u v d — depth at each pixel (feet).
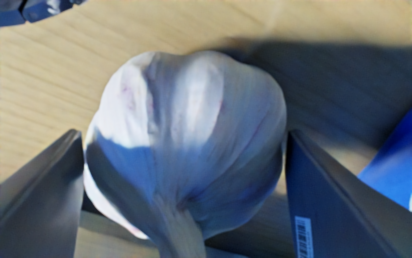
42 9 0.202
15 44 0.330
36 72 0.356
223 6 0.307
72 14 0.309
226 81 0.264
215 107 0.253
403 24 0.326
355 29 0.329
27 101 0.385
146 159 0.250
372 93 0.392
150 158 0.249
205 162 0.253
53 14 0.205
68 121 0.411
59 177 0.246
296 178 0.280
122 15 0.311
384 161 0.453
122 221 0.316
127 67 0.278
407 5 0.311
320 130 0.437
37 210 0.215
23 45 0.331
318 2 0.307
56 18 0.311
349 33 0.332
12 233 0.186
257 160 0.272
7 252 0.181
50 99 0.384
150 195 0.252
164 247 0.255
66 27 0.318
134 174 0.257
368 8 0.313
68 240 0.265
